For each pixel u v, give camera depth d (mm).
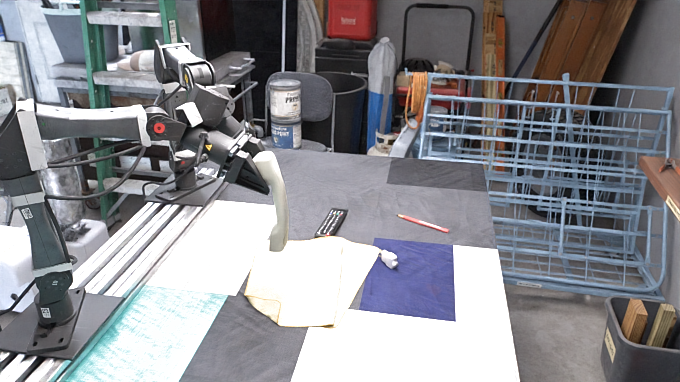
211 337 1117
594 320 2414
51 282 1016
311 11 3927
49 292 1022
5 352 1019
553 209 2829
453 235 1489
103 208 3022
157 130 997
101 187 2970
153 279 1298
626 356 1907
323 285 1270
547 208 2838
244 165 1049
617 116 3402
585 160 2718
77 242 2625
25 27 4950
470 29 3819
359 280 1296
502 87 3762
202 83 1240
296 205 1644
